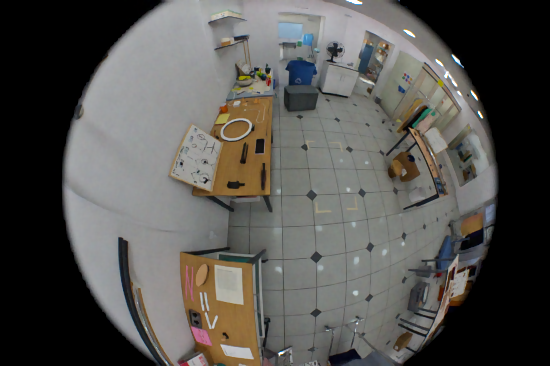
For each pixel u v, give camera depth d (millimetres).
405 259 1191
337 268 1274
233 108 1205
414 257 1169
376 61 3177
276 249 1393
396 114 2202
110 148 181
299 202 1618
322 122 2223
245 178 866
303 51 3816
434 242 1180
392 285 1053
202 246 882
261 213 1564
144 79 237
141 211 368
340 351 622
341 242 1404
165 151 542
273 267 1306
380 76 2106
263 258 1348
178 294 446
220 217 1302
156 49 183
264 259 1271
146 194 411
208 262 590
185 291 491
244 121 1103
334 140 2039
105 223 150
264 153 947
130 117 251
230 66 1222
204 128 955
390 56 1343
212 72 861
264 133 1031
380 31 781
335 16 858
